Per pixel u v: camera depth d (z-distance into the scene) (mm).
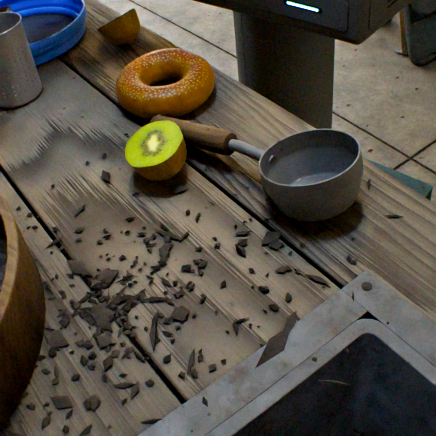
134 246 459
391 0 721
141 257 450
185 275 433
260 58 919
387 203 466
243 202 484
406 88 2081
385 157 1815
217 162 523
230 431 340
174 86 559
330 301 401
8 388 352
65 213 494
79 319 412
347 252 434
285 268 424
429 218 450
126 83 574
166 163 476
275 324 395
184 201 491
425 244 432
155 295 423
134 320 408
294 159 485
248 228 462
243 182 500
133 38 687
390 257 426
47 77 666
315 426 385
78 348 394
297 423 372
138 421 351
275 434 363
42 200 509
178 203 490
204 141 502
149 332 400
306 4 714
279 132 546
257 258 439
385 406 388
